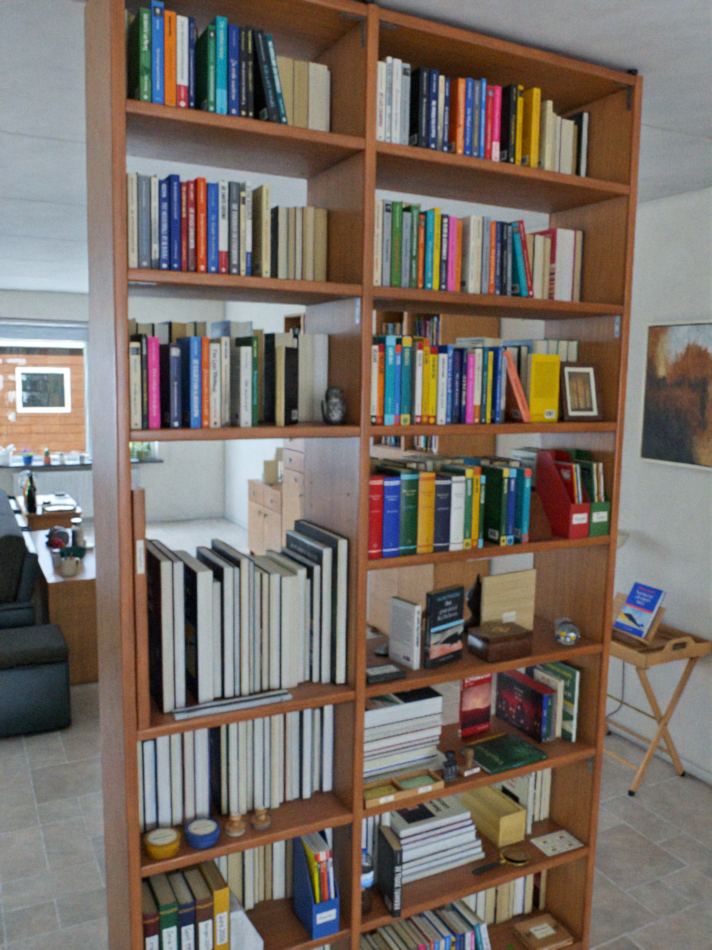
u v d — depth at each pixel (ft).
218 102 5.300
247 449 29.398
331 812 6.481
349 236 6.081
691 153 9.487
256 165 6.287
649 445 12.163
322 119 6.229
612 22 6.018
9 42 6.572
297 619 6.329
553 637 7.722
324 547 6.386
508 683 8.195
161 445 30.655
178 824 6.256
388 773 7.063
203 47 5.318
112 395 5.299
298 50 6.305
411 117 6.089
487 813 7.953
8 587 13.917
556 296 7.497
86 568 15.351
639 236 12.319
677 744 12.075
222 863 6.696
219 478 31.899
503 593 7.586
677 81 7.186
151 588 5.969
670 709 11.317
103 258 5.403
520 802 8.115
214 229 5.388
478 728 7.984
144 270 5.184
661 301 11.997
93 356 5.955
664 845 9.979
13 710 12.466
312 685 6.429
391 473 6.473
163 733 5.643
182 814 6.228
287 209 6.228
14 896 8.752
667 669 12.199
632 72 6.929
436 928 7.283
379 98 5.829
